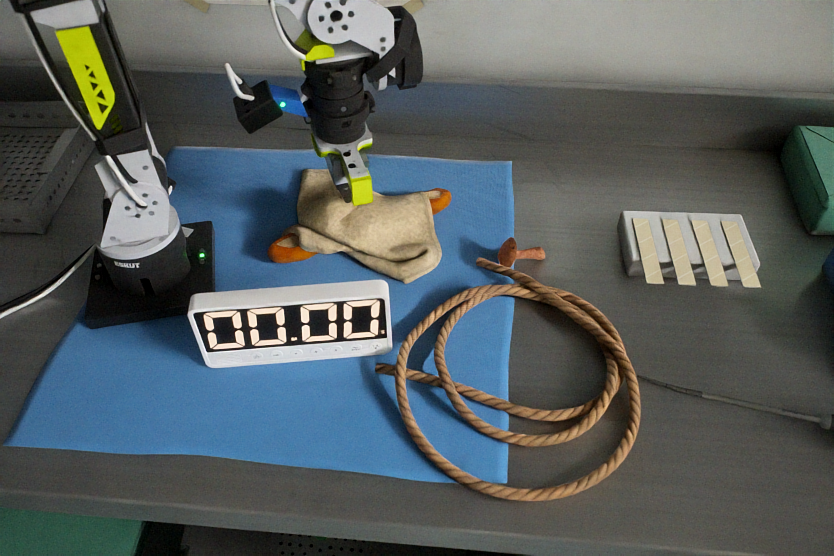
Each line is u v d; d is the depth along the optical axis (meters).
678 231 0.859
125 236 0.762
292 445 0.696
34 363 0.769
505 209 0.936
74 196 0.964
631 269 0.840
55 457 0.690
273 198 0.956
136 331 0.798
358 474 0.675
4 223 0.899
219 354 0.747
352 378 0.751
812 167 0.899
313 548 1.235
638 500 0.654
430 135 1.054
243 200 0.954
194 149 1.035
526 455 0.687
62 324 0.807
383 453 0.688
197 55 1.026
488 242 0.893
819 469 0.673
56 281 0.854
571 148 1.028
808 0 0.887
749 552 0.619
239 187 0.973
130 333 0.796
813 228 0.882
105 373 0.758
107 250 0.768
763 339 0.782
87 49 0.613
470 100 1.005
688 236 0.854
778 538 0.628
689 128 1.004
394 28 0.727
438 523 0.640
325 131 0.761
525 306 0.819
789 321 0.800
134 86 0.707
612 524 0.638
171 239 0.789
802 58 0.943
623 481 0.667
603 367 0.758
